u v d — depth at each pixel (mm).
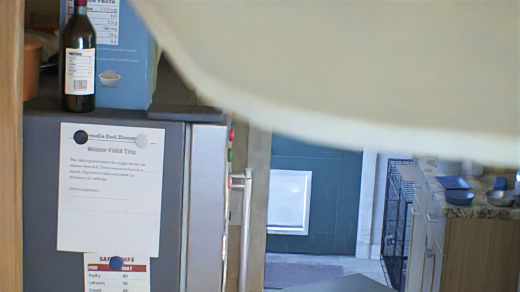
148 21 231
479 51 230
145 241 2564
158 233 2561
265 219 3883
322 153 7061
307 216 7134
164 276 2588
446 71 218
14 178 2440
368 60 217
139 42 2564
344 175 7081
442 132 193
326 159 7058
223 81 200
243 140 3821
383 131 192
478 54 228
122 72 2584
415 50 226
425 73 215
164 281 2591
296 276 6811
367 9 245
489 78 217
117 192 2542
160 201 2546
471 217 5095
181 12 229
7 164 2361
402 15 244
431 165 5790
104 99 2602
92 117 2508
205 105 2696
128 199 2545
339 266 7001
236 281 3934
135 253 2569
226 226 3137
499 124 198
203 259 2580
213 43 216
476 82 214
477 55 228
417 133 192
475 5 258
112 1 2550
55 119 2505
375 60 218
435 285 5311
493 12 255
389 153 7049
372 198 7099
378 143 193
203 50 212
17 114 2409
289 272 6871
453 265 5139
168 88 2852
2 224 2336
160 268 2584
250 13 233
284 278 6768
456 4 256
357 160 7060
